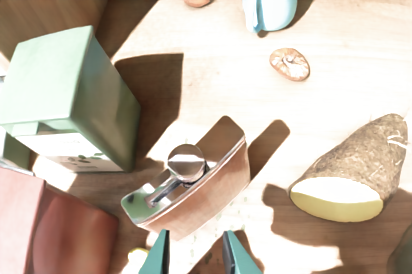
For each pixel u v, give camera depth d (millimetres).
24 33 287
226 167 231
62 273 226
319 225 298
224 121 226
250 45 392
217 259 300
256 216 311
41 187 200
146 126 368
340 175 241
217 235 309
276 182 322
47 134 249
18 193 200
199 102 370
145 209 209
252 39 395
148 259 132
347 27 385
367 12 391
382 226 287
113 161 309
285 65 355
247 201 319
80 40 247
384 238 281
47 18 324
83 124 243
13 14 263
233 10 420
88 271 266
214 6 428
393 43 366
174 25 424
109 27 443
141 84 392
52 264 213
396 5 391
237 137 220
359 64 361
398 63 354
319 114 343
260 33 398
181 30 418
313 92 355
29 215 193
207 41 404
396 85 343
